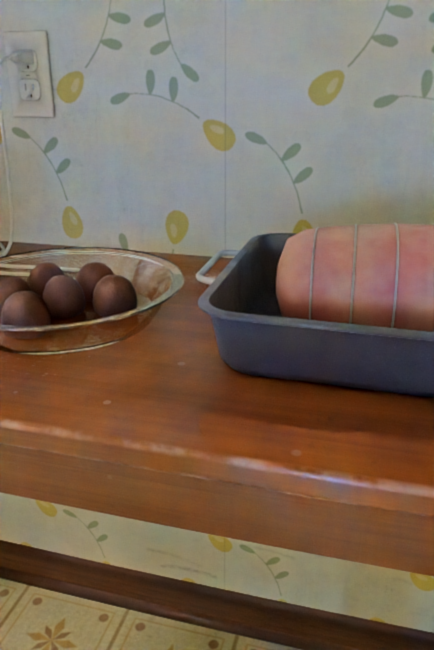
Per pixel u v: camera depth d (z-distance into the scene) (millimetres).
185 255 843
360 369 467
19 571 1258
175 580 1155
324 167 786
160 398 475
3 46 837
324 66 738
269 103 773
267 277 699
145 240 895
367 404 466
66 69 826
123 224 895
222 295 538
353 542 457
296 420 445
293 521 464
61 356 546
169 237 883
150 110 818
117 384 497
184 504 487
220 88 782
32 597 1219
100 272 650
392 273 502
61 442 436
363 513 444
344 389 488
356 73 732
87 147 863
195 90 791
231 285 567
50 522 1191
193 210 857
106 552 1181
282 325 457
